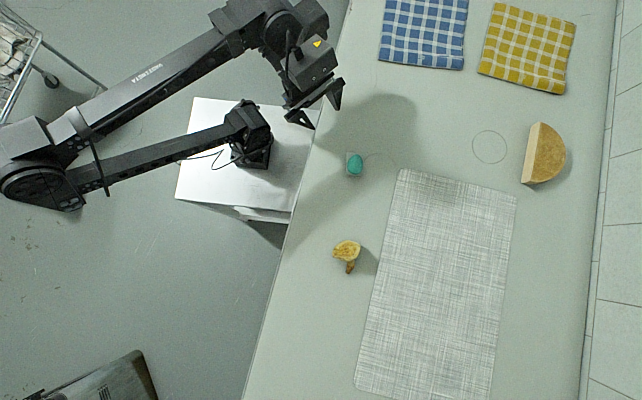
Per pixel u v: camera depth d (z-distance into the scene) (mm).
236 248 1500
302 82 402
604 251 590
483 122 659
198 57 401
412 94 670
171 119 1617
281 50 467
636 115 595
